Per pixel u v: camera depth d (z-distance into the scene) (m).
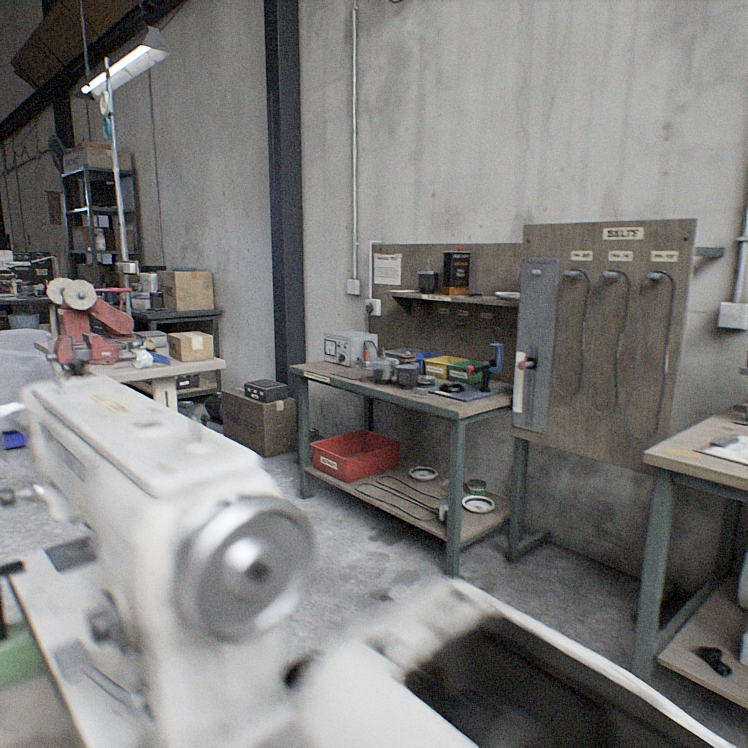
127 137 5.534
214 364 2.574
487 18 2.376
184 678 0.431
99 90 3.585
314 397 3.731
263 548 0.385
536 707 0.275
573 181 2.193
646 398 1.800
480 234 2.555
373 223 3.074
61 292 2.998
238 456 0.442
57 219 5.773
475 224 2.568
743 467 1.277
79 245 5.746
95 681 0.459
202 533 0.361
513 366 2.425
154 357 2.619
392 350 2.819
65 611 0.644
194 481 0.410
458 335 2.631
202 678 0.442
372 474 2.778
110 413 0.556
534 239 2.020
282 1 3.219
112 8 4.810
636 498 2.180
